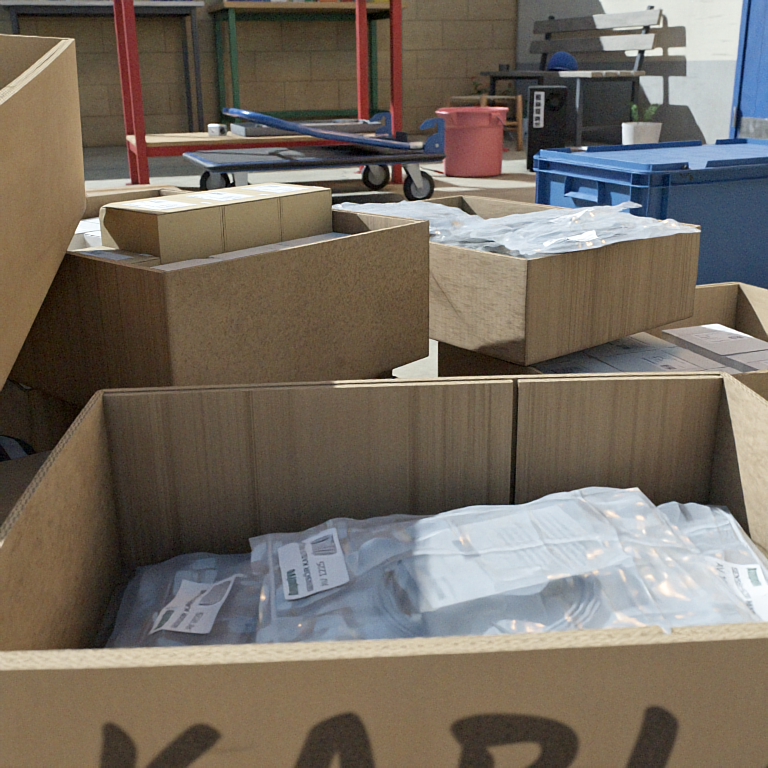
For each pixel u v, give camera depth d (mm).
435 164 5013
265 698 354
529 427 654
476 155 4360
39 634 479
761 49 4718
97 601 596
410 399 643
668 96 5463
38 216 772
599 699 364
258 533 666
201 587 574
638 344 1296
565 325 1120
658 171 1687
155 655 354
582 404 651
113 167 5096
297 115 6703
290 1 6528
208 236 1033
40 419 1053
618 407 653
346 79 6808
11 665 347
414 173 3551
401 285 1068
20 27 6054
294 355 965
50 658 353
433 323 1195
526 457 661
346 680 353
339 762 366
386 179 4021
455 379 648
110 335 905
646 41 5386
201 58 6454
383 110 6663
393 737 364
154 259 987
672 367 1197
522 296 1069
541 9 6723
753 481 610
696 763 378
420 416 647
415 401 643
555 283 1089
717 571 529
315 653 352
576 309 1125
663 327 1466
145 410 631
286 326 947
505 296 1088
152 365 870
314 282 964
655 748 374
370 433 648
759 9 4698
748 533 618
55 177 851
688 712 369
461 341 1162
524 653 354
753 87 4799
